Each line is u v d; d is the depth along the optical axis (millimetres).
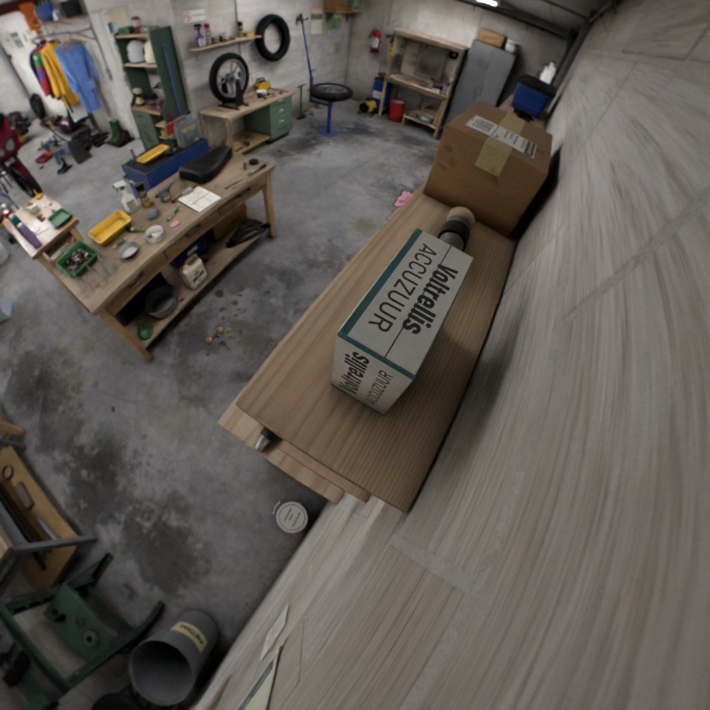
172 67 2300
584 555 81
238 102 2931
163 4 1754
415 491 316
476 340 419
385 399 307
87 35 2306
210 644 1207
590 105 386
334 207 3235
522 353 264
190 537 1647
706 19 99
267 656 416
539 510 123
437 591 156
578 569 80
